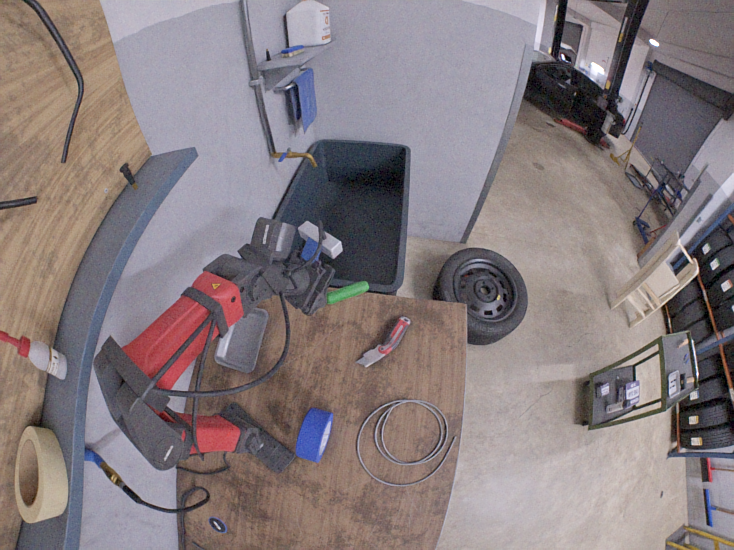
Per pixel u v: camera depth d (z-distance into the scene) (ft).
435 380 1.842
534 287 5.531
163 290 1.499
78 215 0.588
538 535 1.971
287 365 1.913
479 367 4.603
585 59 18.098
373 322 2.115
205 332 0.826
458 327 2.073
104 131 0.609
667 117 7.149
